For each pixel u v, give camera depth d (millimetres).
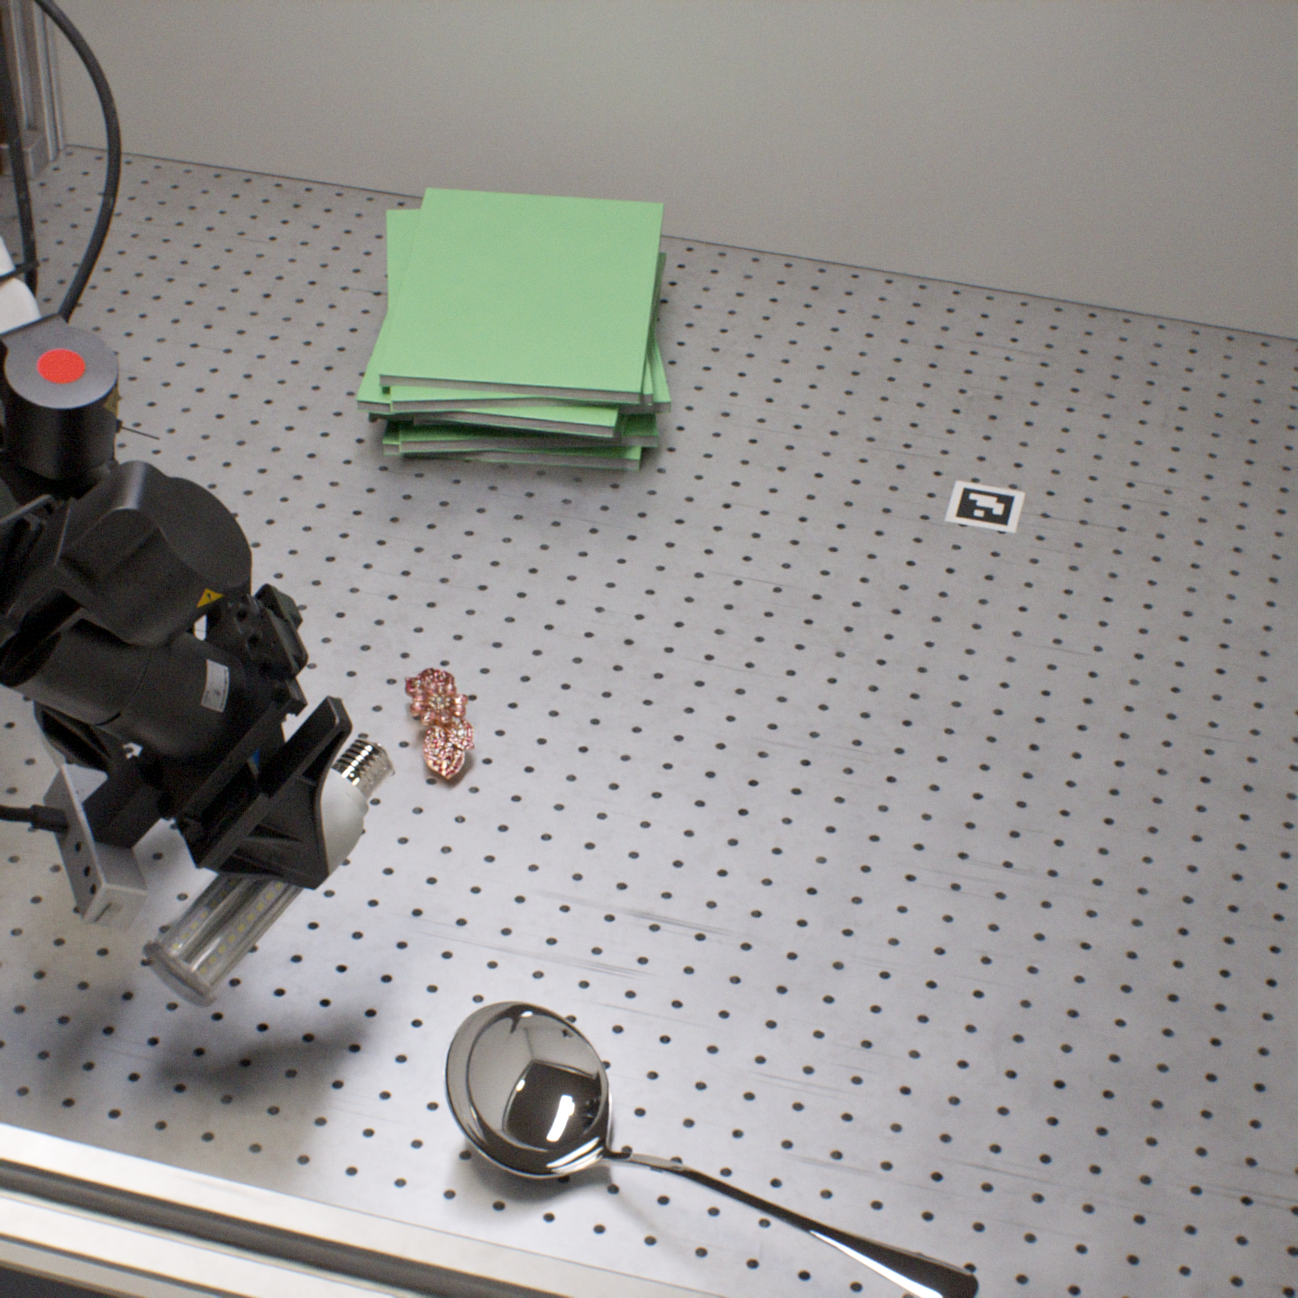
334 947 1389
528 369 1705
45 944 1383
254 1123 1294
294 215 1975
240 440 1746
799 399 1802
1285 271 1850
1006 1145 1297
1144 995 1379
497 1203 1263
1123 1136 1303
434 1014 1354
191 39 1964
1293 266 1846
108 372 1306
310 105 1973
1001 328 1880
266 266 1917
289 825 1249
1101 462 1755
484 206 1852
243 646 1228
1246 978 1390
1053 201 1864
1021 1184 1278
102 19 1973
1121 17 1765
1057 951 1402
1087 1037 1355
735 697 1557
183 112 2006
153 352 1825
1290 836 1477
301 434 1753
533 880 1433
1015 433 1778
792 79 1858
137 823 1240
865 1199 1269
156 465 1721
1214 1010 1371
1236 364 1854
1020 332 1877
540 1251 1239
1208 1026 1363
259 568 1639
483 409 1701
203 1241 552
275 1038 1338
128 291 1887
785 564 1660
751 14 1835
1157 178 1832
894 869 1448
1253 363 1855
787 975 1383
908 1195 1271
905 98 1845
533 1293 537
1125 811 1489
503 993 1367
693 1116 1307
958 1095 1322
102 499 1125
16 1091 1304
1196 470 1751
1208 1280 1235
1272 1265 1243
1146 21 1762
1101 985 1384
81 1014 1346
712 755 1516
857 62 1837
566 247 1815
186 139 2021
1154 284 1884
